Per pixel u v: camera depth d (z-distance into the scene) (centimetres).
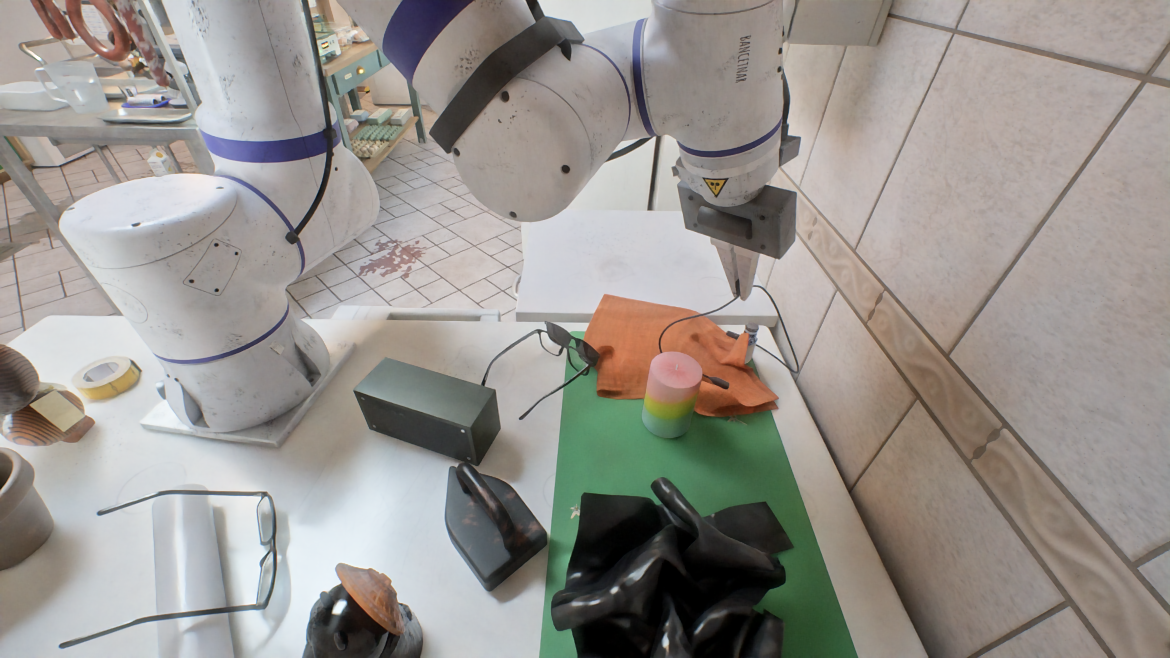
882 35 58.5
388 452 61.2
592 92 33.1
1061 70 36.8
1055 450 36.9
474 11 28.7
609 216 114.8
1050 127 37.6
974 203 44.7
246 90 53.2
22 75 319.2
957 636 45.9
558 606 41.2
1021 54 40.2
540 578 49.6
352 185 68.8
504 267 254.3
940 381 48.6
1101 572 33.5
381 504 55.6
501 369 73.4
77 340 76.4
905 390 53.5
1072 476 35.6
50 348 74.8
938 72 49.4
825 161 71.3
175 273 49.4
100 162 354.0
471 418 55.6
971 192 45.0
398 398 57.7
